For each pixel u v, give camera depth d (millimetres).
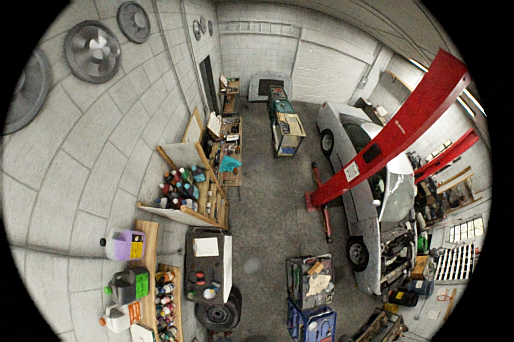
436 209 1391
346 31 1791
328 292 1157
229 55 3069
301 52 2819
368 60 2244
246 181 2869
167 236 1048
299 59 3039
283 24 2108
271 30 2317
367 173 1161
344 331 1110
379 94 3065
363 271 1406
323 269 1331
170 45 802
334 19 1591
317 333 776
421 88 308
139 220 668
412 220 1307
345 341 867
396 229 1374
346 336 987
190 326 950
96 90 312
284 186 2807
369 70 2633
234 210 2569
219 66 3059
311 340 741
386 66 2186
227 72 3614
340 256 2023
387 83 2493
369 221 1577
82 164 317
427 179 1819
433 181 1601
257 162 3101
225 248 1414
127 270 408
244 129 3639
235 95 4335
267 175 2936
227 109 3809
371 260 1321
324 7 1099
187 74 1322
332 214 2470
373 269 1222
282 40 2568
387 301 1184
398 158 1474
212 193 1480
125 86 500
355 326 1105
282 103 2992
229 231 2372
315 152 3264
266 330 1397
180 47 982
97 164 407
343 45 2148
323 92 4000
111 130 479
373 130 1818
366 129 1832
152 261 556
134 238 522
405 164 1425
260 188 2790
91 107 316
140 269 478
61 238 164
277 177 2911
